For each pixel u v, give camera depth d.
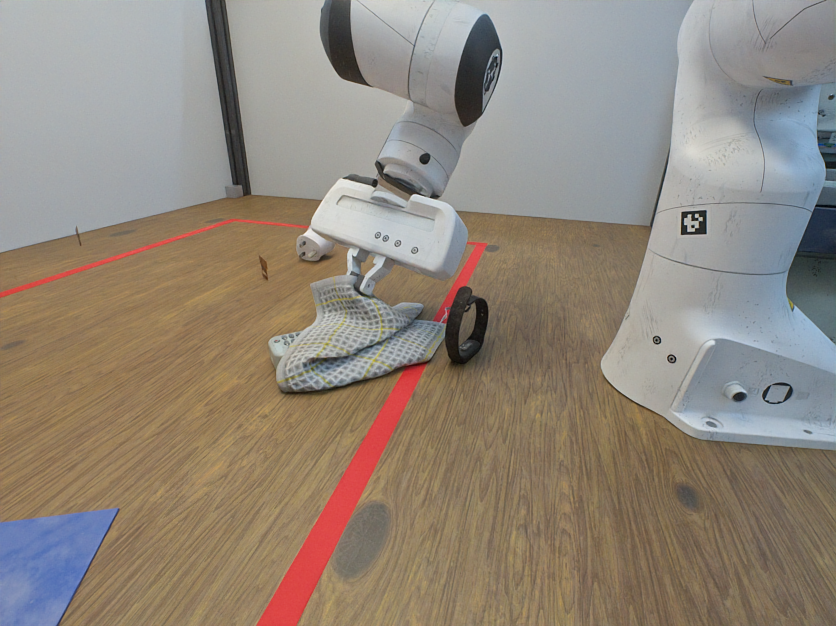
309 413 0.390
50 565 0.254
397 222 0.473
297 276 0.716
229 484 0.314
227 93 1.264
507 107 1.097
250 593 0.243
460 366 0.468
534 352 0.499
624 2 0.948
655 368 0.397
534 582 0.252
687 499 0.309
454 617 0.233
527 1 0.998
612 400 0.416
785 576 0.258
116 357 0.472
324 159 1.298
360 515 0.292
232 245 0.875
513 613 0.236
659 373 0.394
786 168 0.315
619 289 0.689
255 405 0.399
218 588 0.245
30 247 0.837
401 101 1.167
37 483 0.311
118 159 1.001
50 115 0.852
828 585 0.253
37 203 0.851
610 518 0.293
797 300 1.288
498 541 0.276
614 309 0.616
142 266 0.748
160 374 0.443
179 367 0.456
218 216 1.115
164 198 1.139
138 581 0.248
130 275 0.706
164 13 1.065
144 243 0.877
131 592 0.242
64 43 0.859
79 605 0.235
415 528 0.283
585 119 1.057
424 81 0.402
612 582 0.253
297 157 1.321
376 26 0.390
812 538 0.282
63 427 0.367
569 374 0.457
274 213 1.161
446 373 0.455
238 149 1.331
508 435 0.368
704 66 0.351
